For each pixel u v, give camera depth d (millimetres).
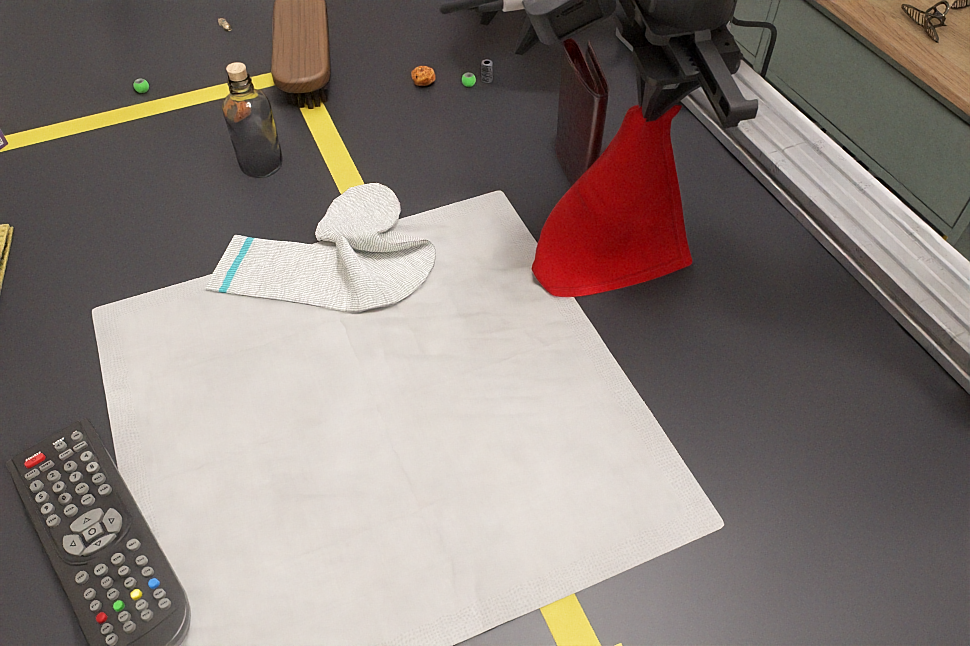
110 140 764
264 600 488
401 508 525
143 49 860
